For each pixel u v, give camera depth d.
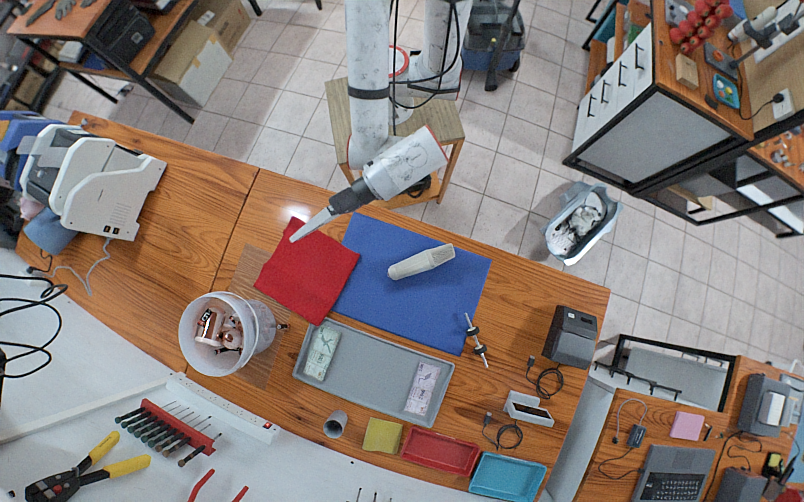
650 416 0.737
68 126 0.649
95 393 0.507
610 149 1.428
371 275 0.831
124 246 0.844
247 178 0.880
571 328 0.737
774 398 0.681
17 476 0.236
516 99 1.779
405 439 0.761
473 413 0.772
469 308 0.817
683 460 0.692
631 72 1.115
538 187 1.684
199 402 0.676
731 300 1.570
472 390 0.783
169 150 0.899
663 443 0.721
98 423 0.437
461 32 0.520
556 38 1.873
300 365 0.791
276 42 1.860
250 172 0.883
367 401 0.776
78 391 0.478
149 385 0.637
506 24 1.304
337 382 0.784
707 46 0.895
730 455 0.722
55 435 0.346
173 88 1.580
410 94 0.759
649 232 1.644
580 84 1.808
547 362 0.794
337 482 0.622
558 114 1.765
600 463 0.717
